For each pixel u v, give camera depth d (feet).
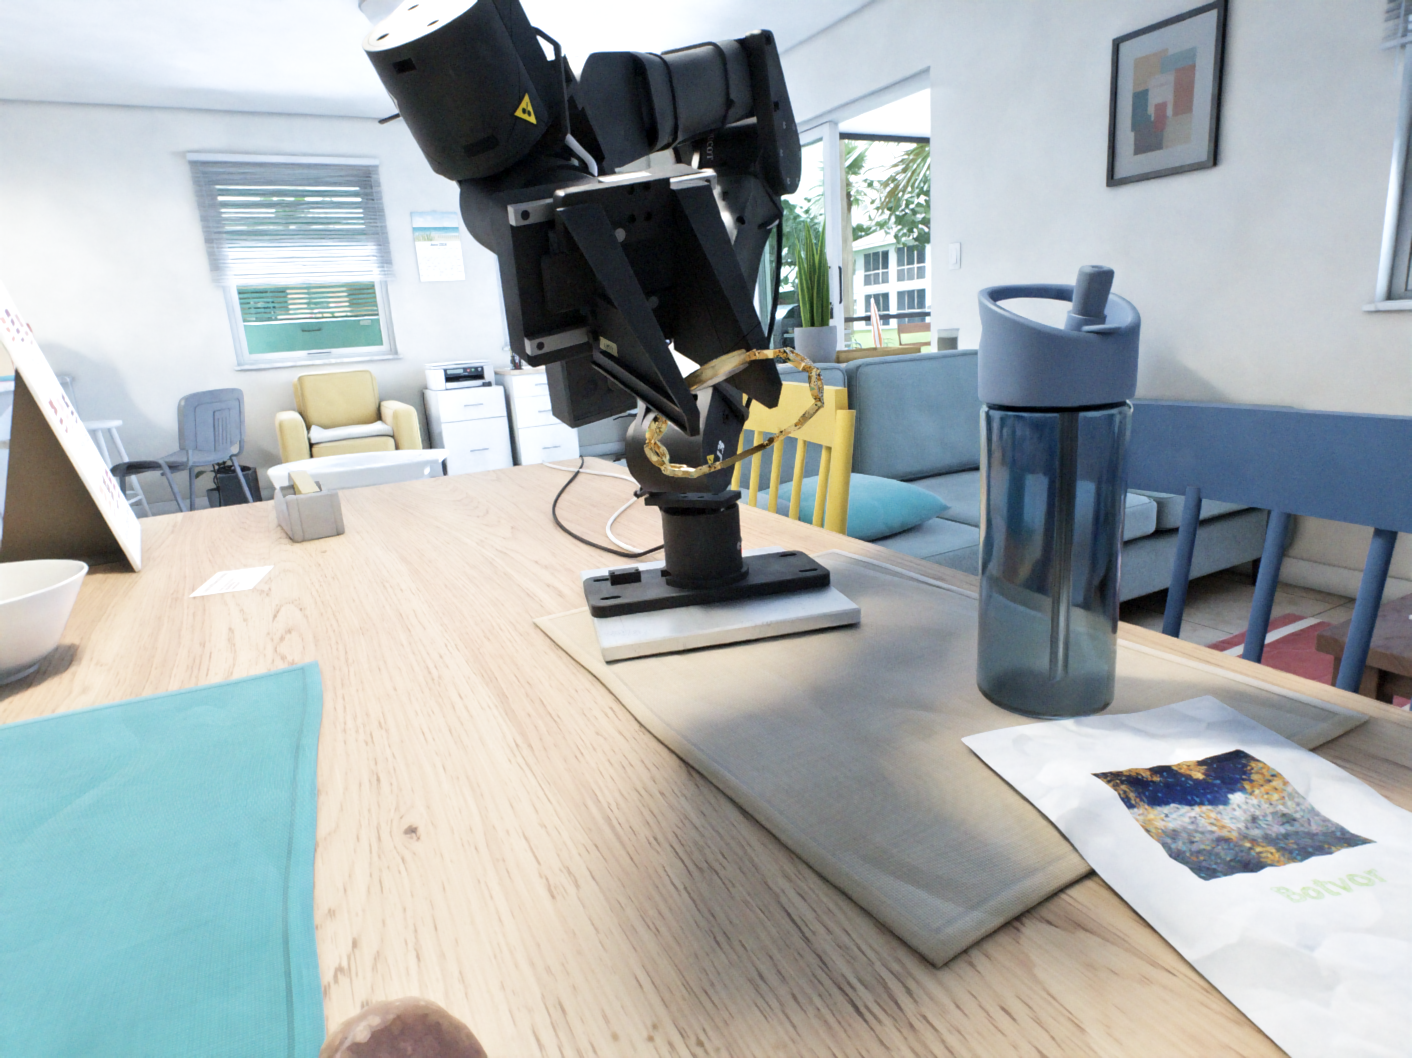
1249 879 1.012
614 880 1.105
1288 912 0.947
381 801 1.335
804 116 15.081
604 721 1.557
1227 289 9.064
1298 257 8.402
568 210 1.059
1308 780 1.185
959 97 11.876
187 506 17.435
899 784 1.272
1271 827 1.116
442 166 1.256
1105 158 10.064
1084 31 10.028
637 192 1.118
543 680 1.761
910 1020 0.856
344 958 0.997
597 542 2.883
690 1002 0.898
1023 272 11.406
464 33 1.129
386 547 3.014
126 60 13.455
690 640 1.832
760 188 2.114
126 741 1.594
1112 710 1.456
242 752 1.509
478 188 1.345
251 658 2.002
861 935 0.978
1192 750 1.282
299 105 16.551
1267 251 8.647
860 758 1.354
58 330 15.931
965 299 12.414
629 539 2.894
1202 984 0.876
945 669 1.668
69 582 1.961
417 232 18.619
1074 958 0.922
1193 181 9.191
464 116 1.187
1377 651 3.892
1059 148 10.594
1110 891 1.023
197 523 3.686
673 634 1.826
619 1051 0.843
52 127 15.366
